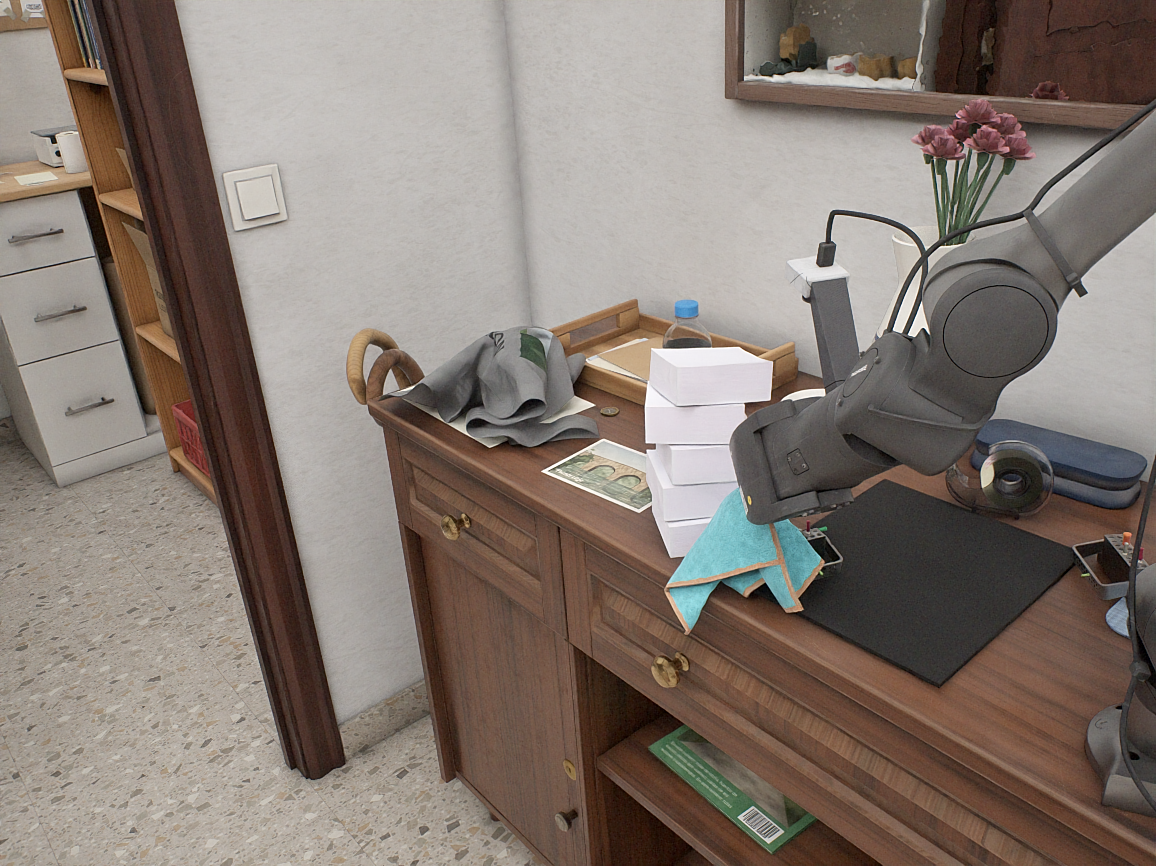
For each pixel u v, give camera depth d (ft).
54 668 7.003
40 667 7.024
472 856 5.304
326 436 5.255
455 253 5.430
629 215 4.934
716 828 3.681
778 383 4.215
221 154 4.453
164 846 5.498
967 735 2.336
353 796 5.743
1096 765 2.202
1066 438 3.377
